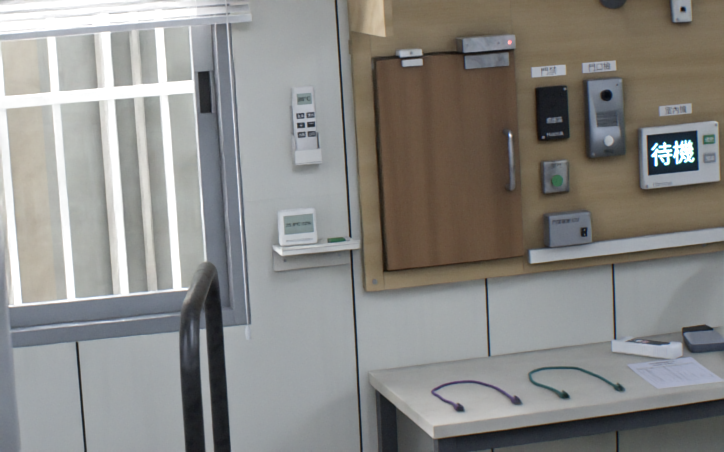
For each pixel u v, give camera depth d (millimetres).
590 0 4077
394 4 4016
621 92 4074
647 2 4096
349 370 4103
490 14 4048
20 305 4033
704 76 4130
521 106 4075
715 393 3696
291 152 4043
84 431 4036
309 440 4105
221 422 3156
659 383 3763
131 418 4045
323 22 4029
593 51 4088
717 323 4219
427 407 3754
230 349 4062
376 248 4057
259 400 4081
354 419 4115
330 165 4058
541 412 3645
